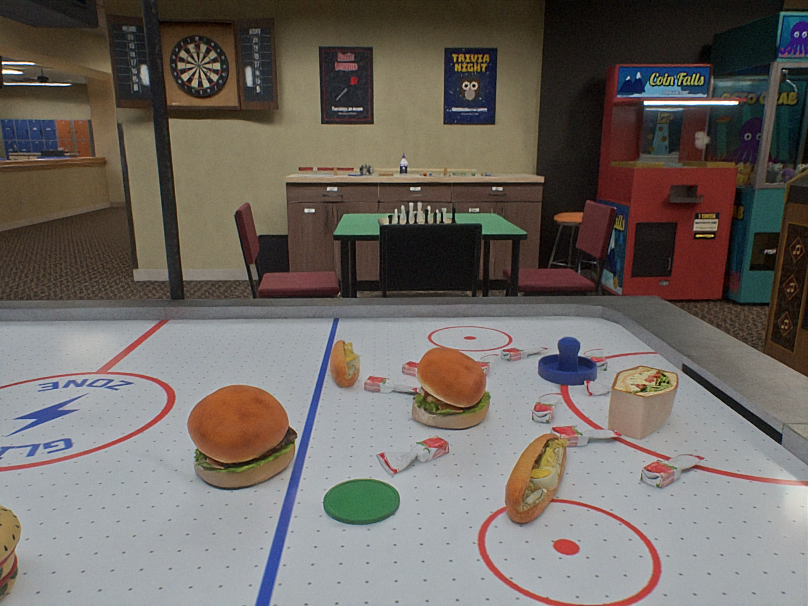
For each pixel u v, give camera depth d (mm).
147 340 1224
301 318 1380
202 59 4915
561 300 1423
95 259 6358
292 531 620
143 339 1231
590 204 3402
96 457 767
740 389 906
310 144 5155
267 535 614
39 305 1370
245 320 1365
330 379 1022
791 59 4132
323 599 528
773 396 881
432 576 556
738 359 1033
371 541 605
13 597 532
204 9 4875
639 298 1443
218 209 5252
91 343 1206
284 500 674
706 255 4562
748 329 3981
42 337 1243
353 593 535
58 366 1081
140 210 5228
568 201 5240
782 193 4352
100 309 1356
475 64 5045
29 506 664
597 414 891
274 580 551
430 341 1221
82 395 956
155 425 854
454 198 4791
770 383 930
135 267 5341
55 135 17153
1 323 1339
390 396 953
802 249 2978
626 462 757
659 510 658
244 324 1334
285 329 1299
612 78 4778
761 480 718
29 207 9049
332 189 4734
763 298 4535
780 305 3143
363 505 656
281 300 1418
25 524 633
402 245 2452
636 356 1137
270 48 4802
